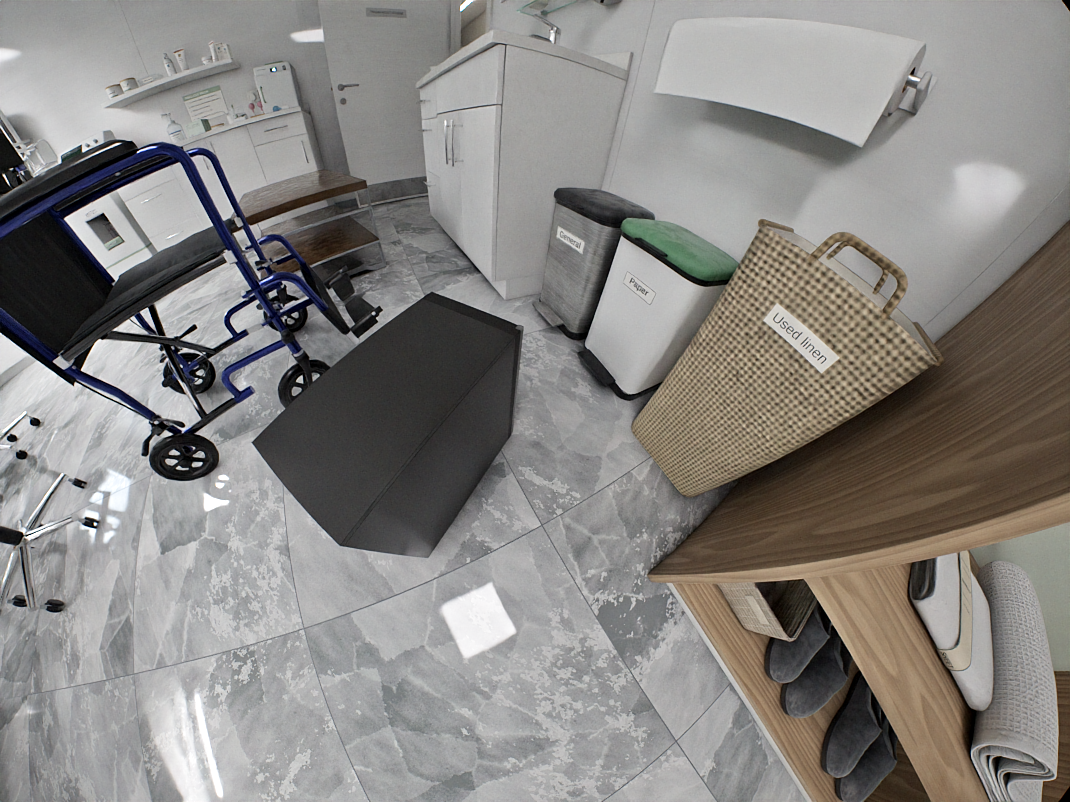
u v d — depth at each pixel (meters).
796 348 0.285
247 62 0.658
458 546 0.518
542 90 0.484
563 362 0.878
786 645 0.295
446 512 0.469
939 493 0.092
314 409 0.279
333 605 0.399
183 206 0.873
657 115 0.514
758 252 0.283
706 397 0.468
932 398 0.161
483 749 0.277
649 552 0.539
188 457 0.421
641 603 0.469
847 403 0.238
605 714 0.328
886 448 0.198
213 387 0.657
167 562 0.327
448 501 0.451
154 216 0.769
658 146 0.569
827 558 0.164
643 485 0.642
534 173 0.688
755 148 0.372
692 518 0.593
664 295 0.529
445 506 0.448
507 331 0.394
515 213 0.777
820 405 0.275
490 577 0.487
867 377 0.205
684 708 0.325
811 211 0.343
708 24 0.221
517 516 0.572
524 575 0.496
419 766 0.241
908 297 0.238
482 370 0.342
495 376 0.390
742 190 0.450
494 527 0.552
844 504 0.204
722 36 0.220
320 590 0.411
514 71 0.422
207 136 0.702
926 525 0.088
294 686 0.281
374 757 0.235
